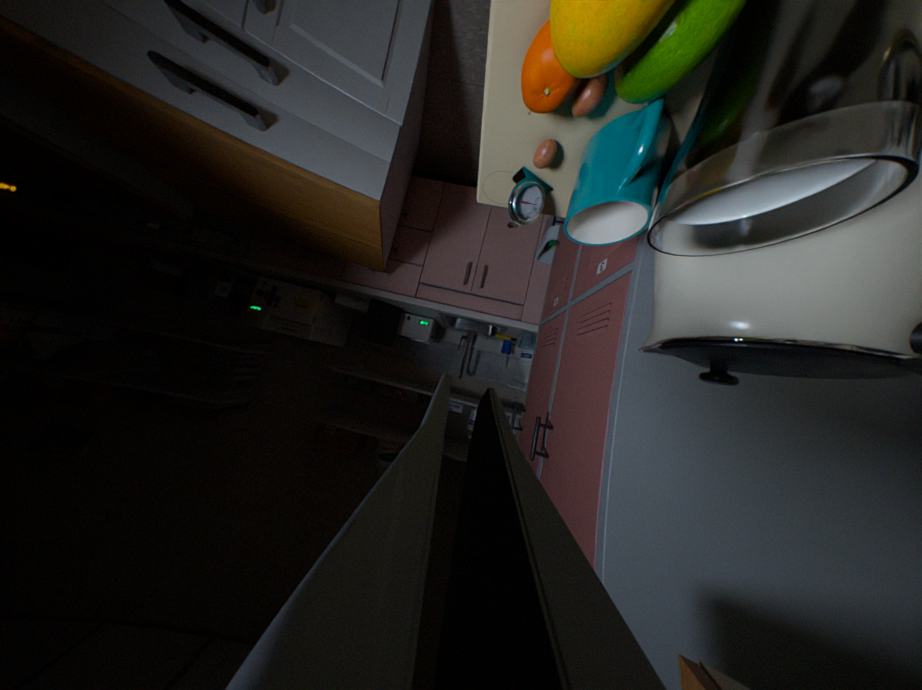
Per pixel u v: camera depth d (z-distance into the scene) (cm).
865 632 35.8
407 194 151.1
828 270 20.9
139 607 180.0
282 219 100.5
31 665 164.2
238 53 65.7
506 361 190.0
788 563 36.7
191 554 182.4
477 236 144.4
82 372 171.8
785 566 36.7
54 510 192.0
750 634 35.8
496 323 134.9
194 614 177.3
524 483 6.6
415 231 147.0
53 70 64.8
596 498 40.7
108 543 186.8
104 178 112.9
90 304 182.2
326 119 72.4
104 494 191.7
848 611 36.0
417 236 146.4
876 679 35.3
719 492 38.0
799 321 21.0
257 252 149.8
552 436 62.1
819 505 37.5
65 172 119.1
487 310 138.9
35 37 60.6
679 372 40.6
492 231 144.4
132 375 184.7
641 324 42.1
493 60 25.0
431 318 165.8
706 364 28.0
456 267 142.1
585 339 56.4
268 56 70.1
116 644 169.6
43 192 160.2
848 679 35.3
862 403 39.2
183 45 65.9
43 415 202.4
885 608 36.1
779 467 38.2
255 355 180.1
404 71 79.3
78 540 188.2
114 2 63.9
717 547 37.1
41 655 167.2
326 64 73.5
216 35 64.3
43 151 106.1
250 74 68.7
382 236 97.0
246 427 193.6
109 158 111.1
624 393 40.5
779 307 21.4
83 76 63.1
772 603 36.2
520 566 5.4
